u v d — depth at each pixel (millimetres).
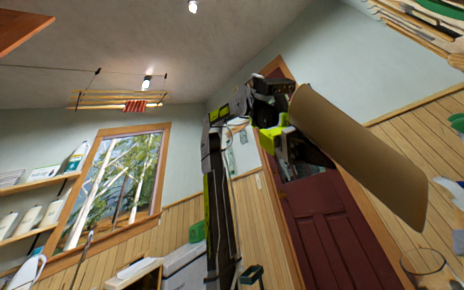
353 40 1391
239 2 1594
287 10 1898
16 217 1295
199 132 2651
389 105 1060
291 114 248
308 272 1071
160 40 1645
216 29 1773
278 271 1197
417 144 904
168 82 2251
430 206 801
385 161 162
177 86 2401
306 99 244
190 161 2266
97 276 1294
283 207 1340
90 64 1599
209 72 2385
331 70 1445
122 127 2115
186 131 2547
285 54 1958
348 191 1063
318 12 1799
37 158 1567
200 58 2069
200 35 1766
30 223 1244
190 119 2733
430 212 794
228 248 303
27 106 1761
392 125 1010
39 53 1349
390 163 160
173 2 1378
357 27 1405
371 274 873
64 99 1859
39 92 1666
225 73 2552
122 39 1497
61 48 1376
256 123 327
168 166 2086
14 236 1146
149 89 2235
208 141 439
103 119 2079
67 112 1938
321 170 2389
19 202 1349
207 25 1689
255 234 1432
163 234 1640
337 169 1145
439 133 860
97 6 1213
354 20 1448
